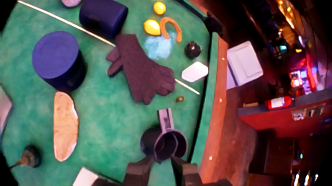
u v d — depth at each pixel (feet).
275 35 13.423
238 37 9.905
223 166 4.979
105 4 0.819
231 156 5.431
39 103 0.690
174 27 1.699
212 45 1.880
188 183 0.327
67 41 0.592
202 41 1.971
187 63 1.636
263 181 4.649
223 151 5.167
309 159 4.806
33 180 0.451
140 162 0.470
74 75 0.708
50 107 0.745
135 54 1.185
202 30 2.081
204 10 2.139
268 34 14.045
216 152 1.370
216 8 9.221
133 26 1.343
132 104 1.140
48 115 0.721
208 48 2.009
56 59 0.547
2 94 0.417
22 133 0.528
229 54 3.087
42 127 0.665
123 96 1.113
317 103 2.368
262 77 11.340
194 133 1.426
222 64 1.876
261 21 13.140
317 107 2.415
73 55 0.610
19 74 0.591
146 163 0.464
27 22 0.638
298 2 5.580
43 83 0.739
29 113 0.614
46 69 0.500
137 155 1.040
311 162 4.422
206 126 1.378
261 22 13.226
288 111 3.826
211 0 9.340
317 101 2.321
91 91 0.971
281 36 19.983
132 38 1.209
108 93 1.047
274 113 4.480
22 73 0.613
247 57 2.936
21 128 0.533
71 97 0.866
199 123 1.373
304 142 6.199
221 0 10.567
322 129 3.582
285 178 3.509
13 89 0.534
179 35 1.677
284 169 6.095
